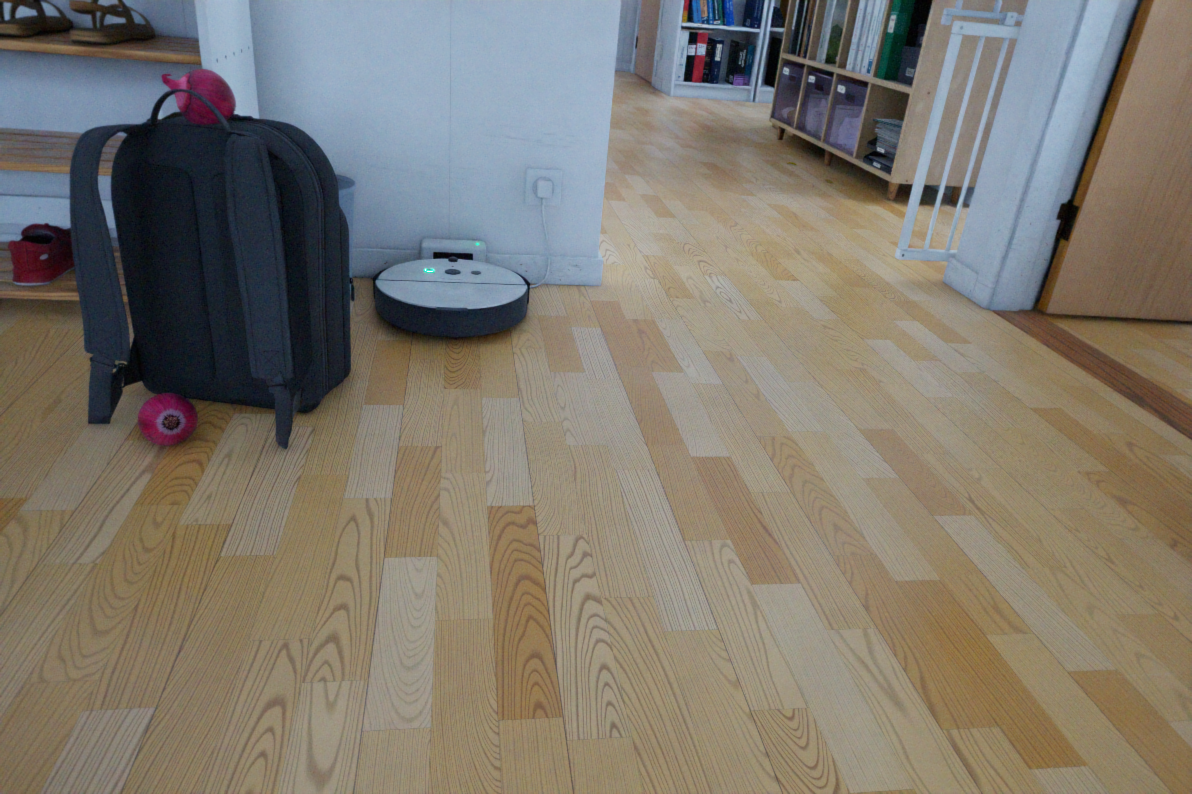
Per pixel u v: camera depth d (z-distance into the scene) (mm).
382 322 1769
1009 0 2987
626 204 2891
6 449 1223
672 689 917
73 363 1481
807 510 1260
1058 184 2056
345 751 810
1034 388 1753
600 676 925
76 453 1229
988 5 2984
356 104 1841
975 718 918
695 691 917
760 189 3303
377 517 1151
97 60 1735
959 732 898
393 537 1115
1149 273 2144
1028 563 1188
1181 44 1900
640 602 1040
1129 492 1395
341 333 1454
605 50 1865
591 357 1700
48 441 1251
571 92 1894
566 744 839
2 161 1494
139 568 1018
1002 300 2179
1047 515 1307
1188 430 1623
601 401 1526
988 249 2183
